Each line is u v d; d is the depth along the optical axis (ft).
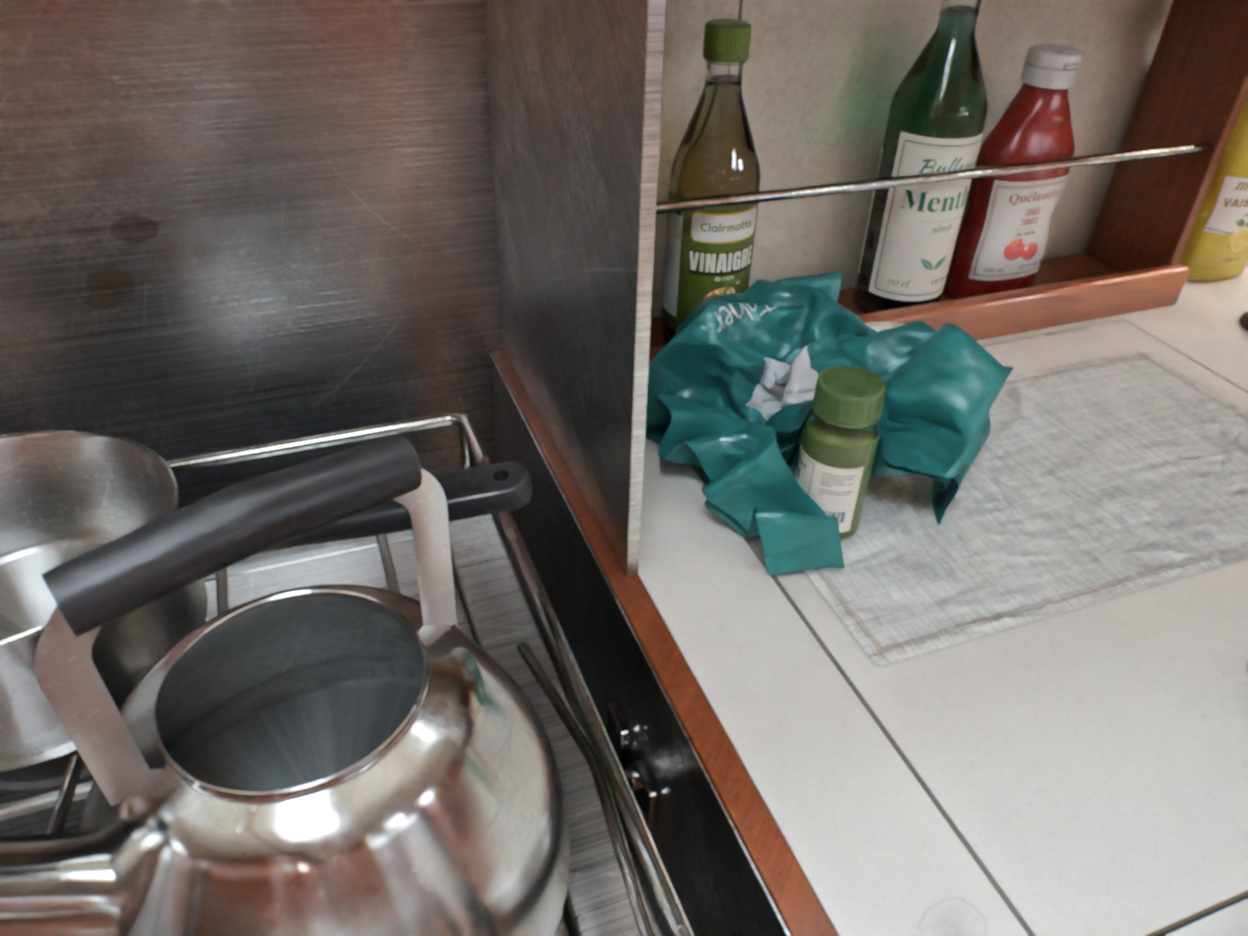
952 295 2.689
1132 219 2.813
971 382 1.757
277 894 0.894
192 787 0.922
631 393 1.506
